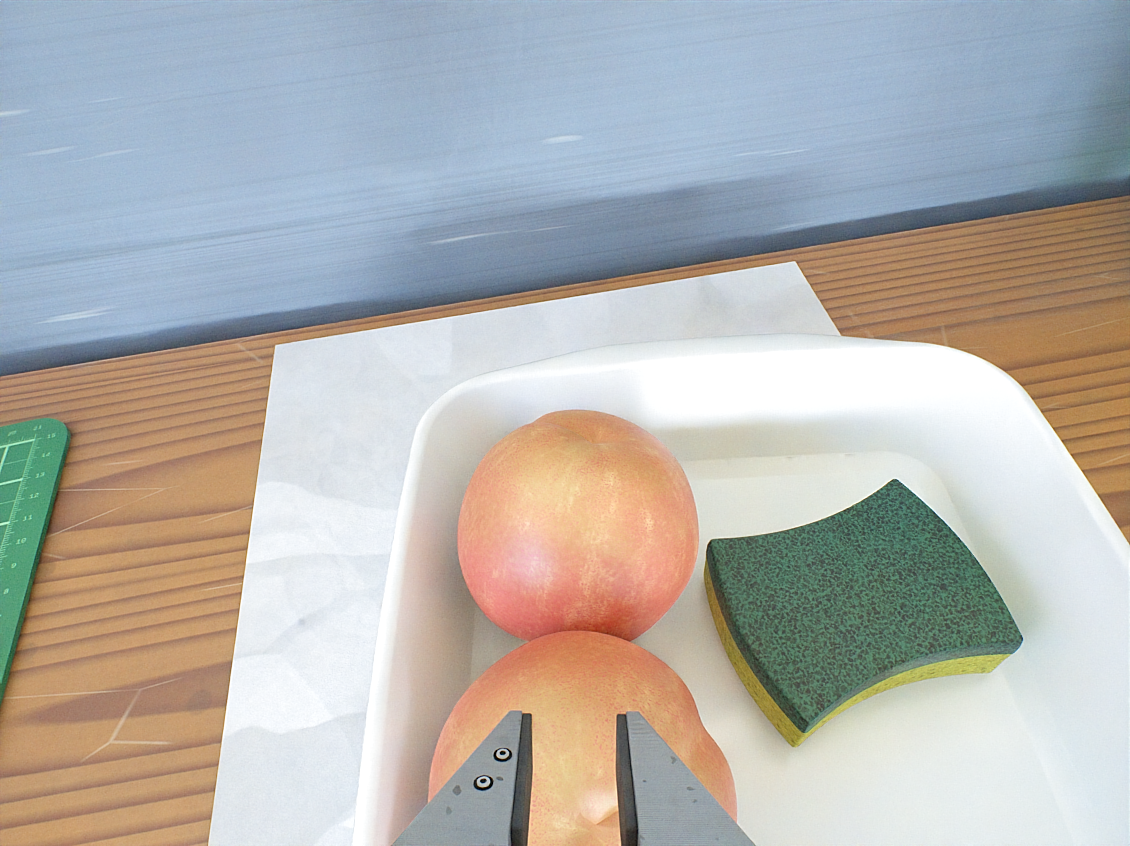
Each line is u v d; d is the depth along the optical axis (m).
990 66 0.378
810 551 0.257
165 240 0.376
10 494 0.338
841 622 0.239
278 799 0.246
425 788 0.216
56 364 0.424
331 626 0.286
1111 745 0.217
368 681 0.270
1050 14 0.362
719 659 0.262
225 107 0.331
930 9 0.350
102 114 0.325
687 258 0.442
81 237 0.367
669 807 0.123
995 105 0.396
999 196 0.445
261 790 0.248
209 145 0.343
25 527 0.325
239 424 0.361
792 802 0.230
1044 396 0.337
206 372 0.387
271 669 0.276
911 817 0.225
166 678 0.278
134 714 0.269
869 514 0.265
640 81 0.354
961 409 0.287
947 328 0.370
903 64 0.369
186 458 0.349
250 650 0.282
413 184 0.375
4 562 0.313
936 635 0.234
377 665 0.217
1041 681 0.242
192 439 0.357
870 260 0.409
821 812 0.228
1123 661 0.218
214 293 0.405
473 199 0.387
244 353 0.395
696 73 0.355
